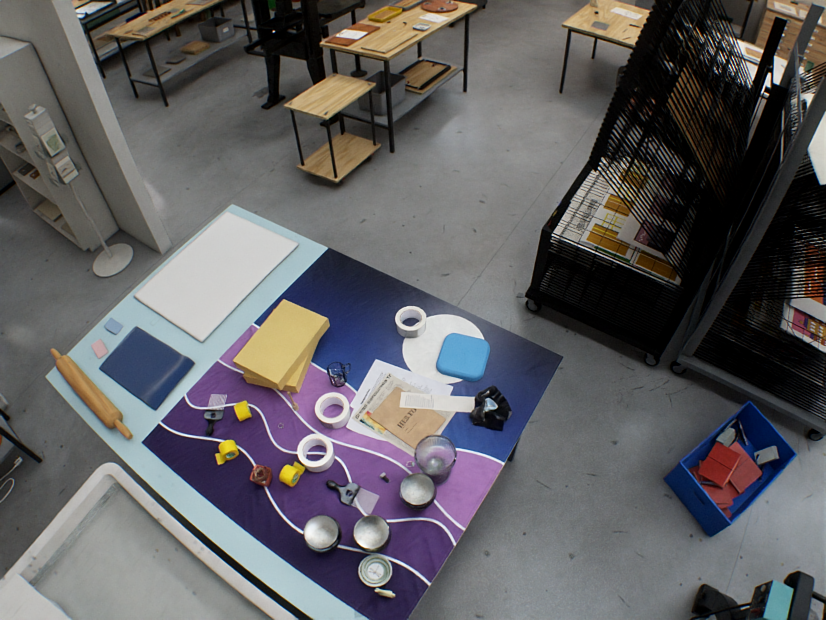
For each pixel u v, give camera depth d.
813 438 2.465
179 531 1.476
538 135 4.320
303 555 1.443
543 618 2.049
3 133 3.255
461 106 4.632
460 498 1.553
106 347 1.924
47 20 2.168
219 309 2.026
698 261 2.224
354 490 1.565
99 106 2.558
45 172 2.924
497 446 1.659
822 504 2.246
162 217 3.764
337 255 2.207
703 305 2.870
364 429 1.705
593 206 2.881
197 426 1.710
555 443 2.587
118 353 1.896
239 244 2.257
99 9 5.058
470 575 2.189
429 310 2.013
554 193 3.819
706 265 2.211
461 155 4.131
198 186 3.986
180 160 4.245
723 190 1.934
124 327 1.987
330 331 1.959
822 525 2.175
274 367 1.747
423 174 3.977
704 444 2.426
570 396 2.755
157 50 6.028
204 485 1.576
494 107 4.620
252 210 3.764
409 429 1.697
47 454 2.524
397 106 4.157
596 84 4.964
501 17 6.154
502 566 2.210
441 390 1.793
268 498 1.554
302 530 1.492
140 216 3.250
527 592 2.128
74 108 2.715
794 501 2.278
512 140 4.268
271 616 1.327
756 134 1.670
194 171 4.124
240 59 5.540
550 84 4.932
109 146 2.778
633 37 4.114
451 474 1.603
